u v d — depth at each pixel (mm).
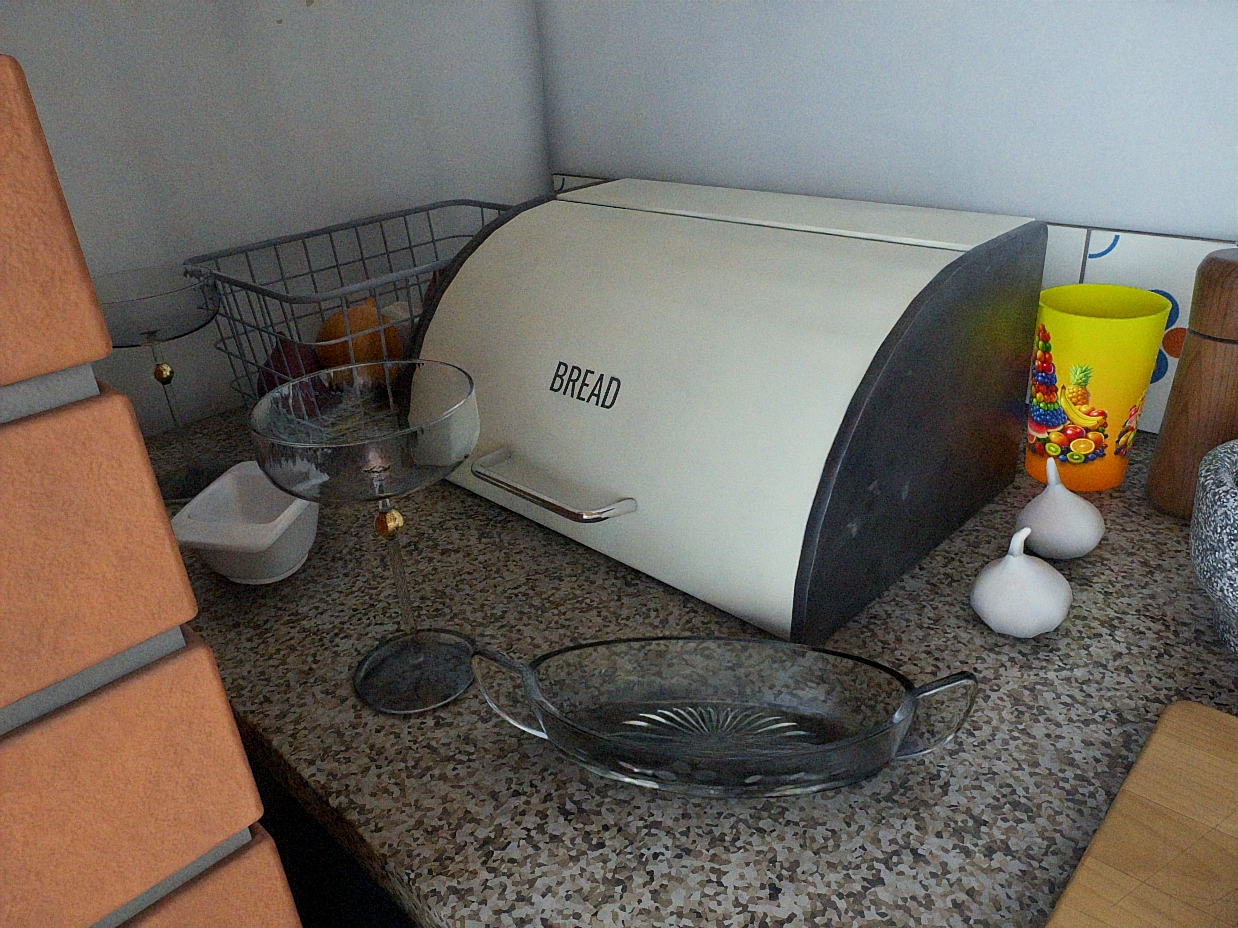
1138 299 629
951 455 563
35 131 179
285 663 525
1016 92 697
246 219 848
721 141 901
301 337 918
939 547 589
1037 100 689
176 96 779
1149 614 514
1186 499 591
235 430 836
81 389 201
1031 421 651
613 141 1000
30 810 213
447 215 1001
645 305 590
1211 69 608
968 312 526
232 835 255
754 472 503
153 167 781
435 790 431
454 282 709
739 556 511
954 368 532
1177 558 561
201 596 593
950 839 388
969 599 537
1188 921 324
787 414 498
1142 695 457
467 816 416
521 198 1066
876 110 779
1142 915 327
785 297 539
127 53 745
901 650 500
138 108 761
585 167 1044
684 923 361
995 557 574
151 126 772
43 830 216
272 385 799
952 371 532
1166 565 555
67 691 217
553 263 663
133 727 225
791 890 371
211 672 237
